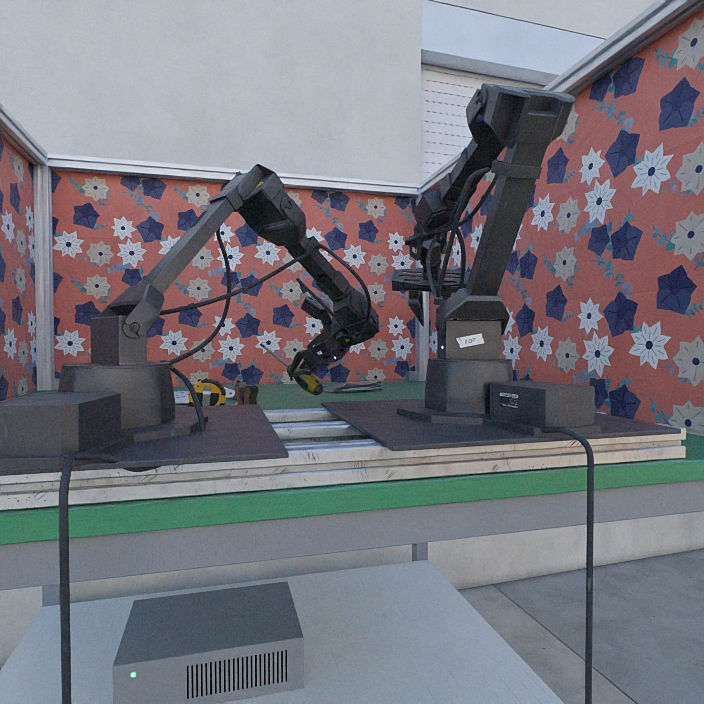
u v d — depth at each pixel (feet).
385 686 3.901
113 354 1.965
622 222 3.191
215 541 1.665
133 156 5.575
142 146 5.600
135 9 5.546
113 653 4.317
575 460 2.025
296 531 1.734
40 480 1.534
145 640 3.827
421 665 4.151
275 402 4.113
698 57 2.679
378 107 6.424
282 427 2.196
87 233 5.266
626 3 7.570
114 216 5.328
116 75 5.505
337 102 6.260
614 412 3.268
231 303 5.658
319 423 2.306
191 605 4.329
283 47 6.044
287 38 6.056
